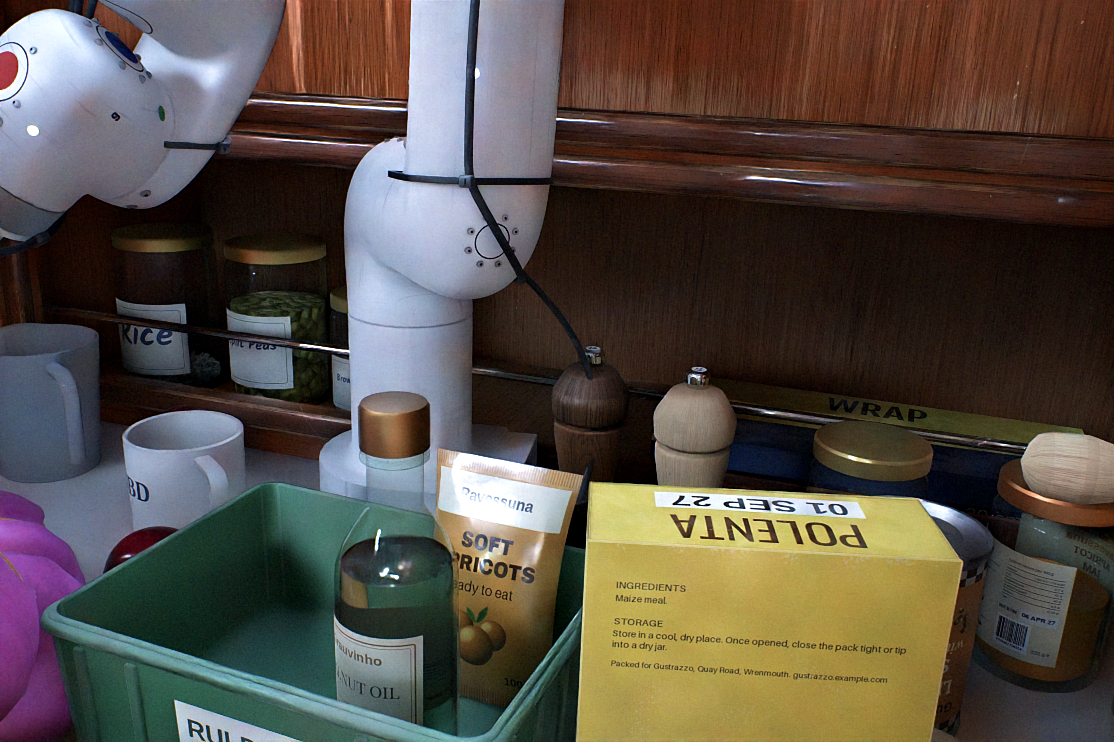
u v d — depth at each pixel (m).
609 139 0.680
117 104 0.512
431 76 0.489
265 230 1.150
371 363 0.632
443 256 0.522
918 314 0.940
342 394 0.882
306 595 0.621
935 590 0.337
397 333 0.620
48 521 0.735
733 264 0.984
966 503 0.714
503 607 0.528
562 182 0.700
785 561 0.337
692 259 0.996
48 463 0.832
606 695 0.357
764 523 0.355
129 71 0.520
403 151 0.581
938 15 0.630
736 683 0.352
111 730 0.474
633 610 0.346
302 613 0.621
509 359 1.094
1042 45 0.616
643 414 0.954
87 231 1.013
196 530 0.557
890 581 0.337
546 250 1.044
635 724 0.360
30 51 0.495
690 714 0.357
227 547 0.583
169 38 0.546
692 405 0.629
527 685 0.426
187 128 0.567
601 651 0.351
